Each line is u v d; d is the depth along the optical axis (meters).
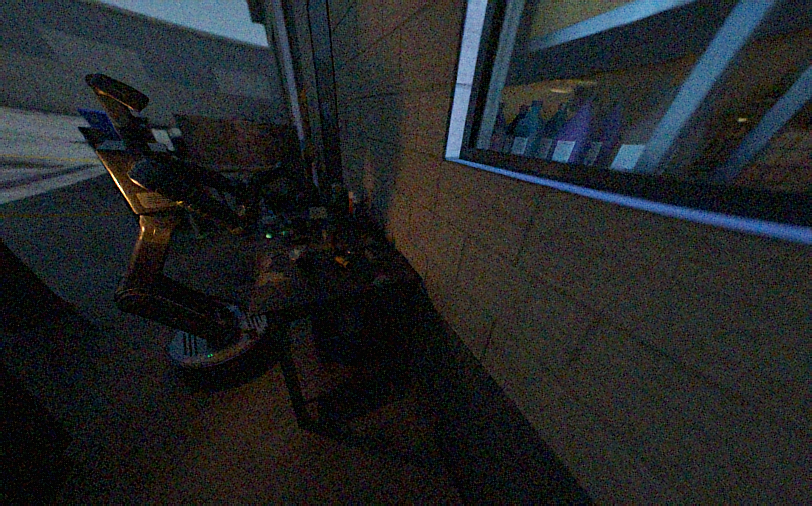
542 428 0.616
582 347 0.491
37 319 1.667
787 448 0.316
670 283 0.361
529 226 0.550
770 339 0.305
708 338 0.342
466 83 0.720
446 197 0.818
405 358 1.425
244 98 14.613
